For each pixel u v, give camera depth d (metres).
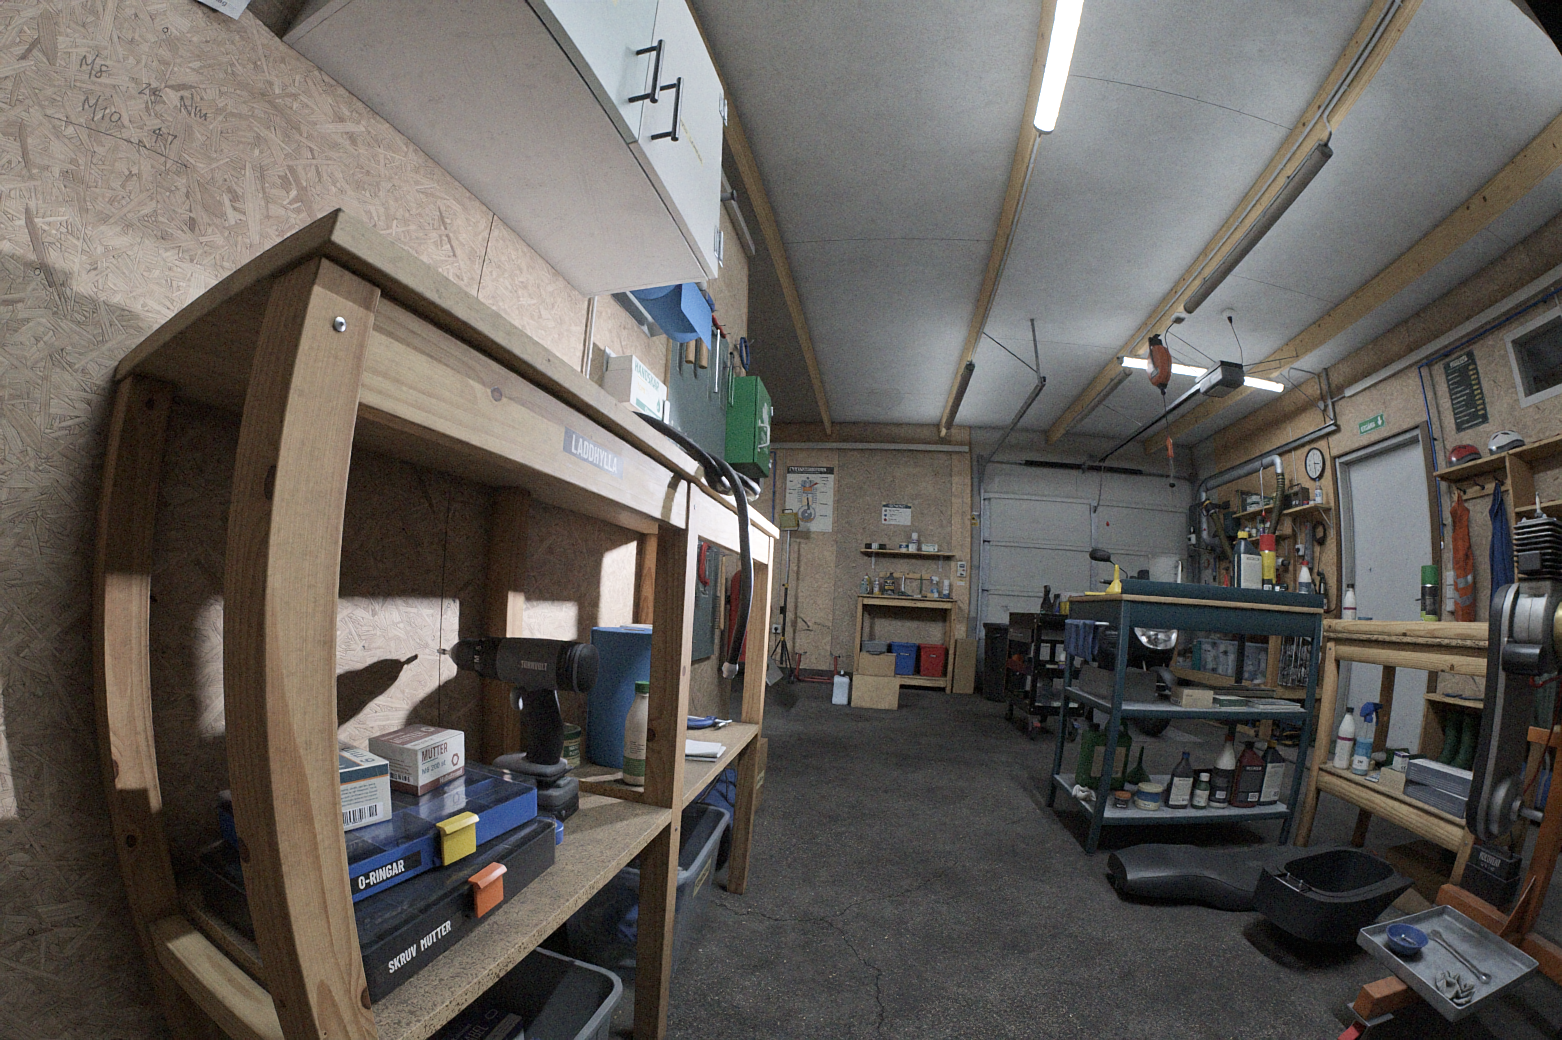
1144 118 1.193
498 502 0.876
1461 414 0.953
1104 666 3.847
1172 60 0.865
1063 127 1.425
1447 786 0.483
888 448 5.594
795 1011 0.886
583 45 0.458
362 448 0.617
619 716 0.945
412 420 0.300
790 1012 0.883
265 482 0.217
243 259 0.417
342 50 0.389
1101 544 4.860
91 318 0.283
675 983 0.977
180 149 0.303
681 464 0.693
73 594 0.309
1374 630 0.856
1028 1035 0.721
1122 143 1.374
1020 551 5.176
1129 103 1.158
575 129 0.594
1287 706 1.210
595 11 0.463
